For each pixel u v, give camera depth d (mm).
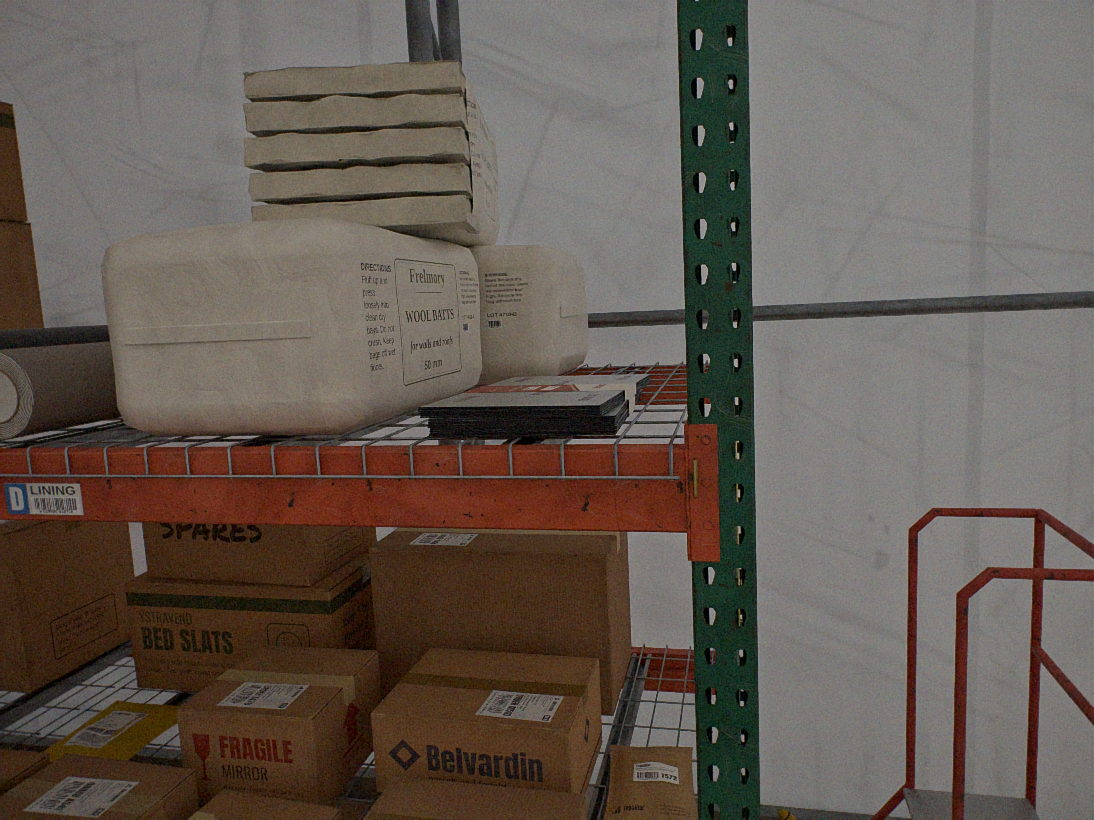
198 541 2051
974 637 2449
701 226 2456
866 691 2540
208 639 2050
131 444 1389
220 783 1570
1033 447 2333
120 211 2907
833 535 2496
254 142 1311
